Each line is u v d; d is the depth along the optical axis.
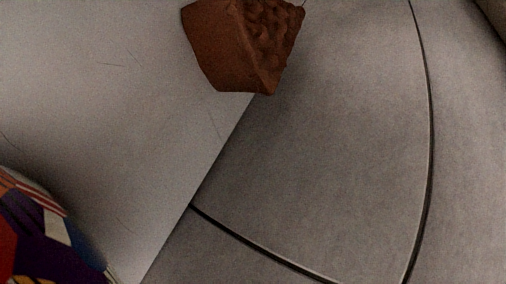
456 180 0.076
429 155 0.097
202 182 0.198
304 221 0.125
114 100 0.127
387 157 0.117
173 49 0.154
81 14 0.099
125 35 0.125
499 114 0.064
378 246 0.088
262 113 0.215
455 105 0.098
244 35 0.122
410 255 0.073
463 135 0.084
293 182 0.149
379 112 0.140
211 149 0.197
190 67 0.169
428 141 0.103
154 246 0.159
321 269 0.099
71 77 0.103
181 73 0.163
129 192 0.140
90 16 0.104
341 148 0.143
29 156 0.086
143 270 0.150
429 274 0.058
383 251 0.084
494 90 0.073
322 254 0.105
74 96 0.106
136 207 0.145
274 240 0.127
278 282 0.106
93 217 0.119
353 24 0.227
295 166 0.156
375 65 0.169
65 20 0.092
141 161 0.146
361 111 0.151
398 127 0.124
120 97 0.129
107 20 0.113
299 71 0.226
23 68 0.078
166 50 0.150
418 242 0.074
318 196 0.131
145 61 0.139
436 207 0.077
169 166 0.165
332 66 0.202
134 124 0.139
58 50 0.093
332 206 0.121
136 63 0.134
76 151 0.110
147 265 0.154
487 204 0.051
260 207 0.150
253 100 0.237
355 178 0.123
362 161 0.127
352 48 0.201
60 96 0.099
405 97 0.132
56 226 0.050
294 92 0.209
